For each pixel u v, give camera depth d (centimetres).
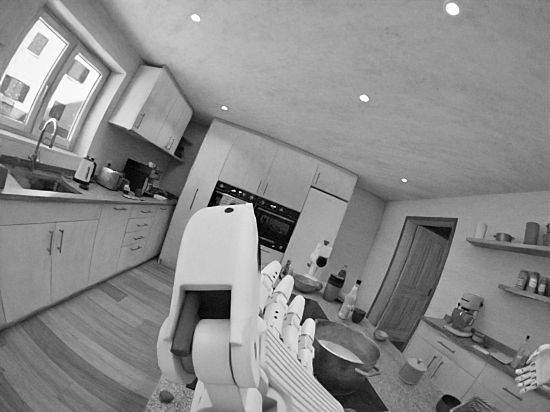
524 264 76.1
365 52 84.7
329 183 278.8
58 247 85.4
